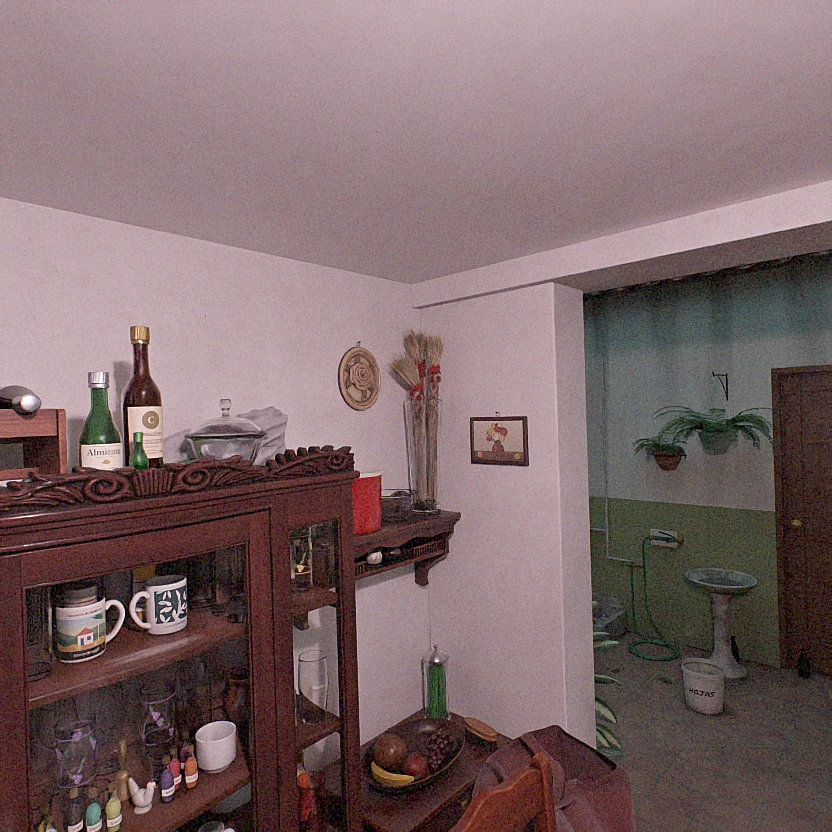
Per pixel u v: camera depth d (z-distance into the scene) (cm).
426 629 209.4
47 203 120.6
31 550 85.3
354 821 130.8
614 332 451.4
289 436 167.0
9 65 74.0
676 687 356.0
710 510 405.5
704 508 408.2
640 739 301.6
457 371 198.3
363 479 164.0
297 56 74.0
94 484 90.4
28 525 84.1
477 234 150.8
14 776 82.8
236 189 116.3
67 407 124.6
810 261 361.2
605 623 421.1
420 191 120.3
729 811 246.4
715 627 373.7
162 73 76.7
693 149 104.5
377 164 106.7
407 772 159.3
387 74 78.5
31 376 119.8
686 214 140.0
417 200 125.4
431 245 159.5
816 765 275.7
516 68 78.0
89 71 75.8
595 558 466.7
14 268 118.0
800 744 292.9
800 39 73.7
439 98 84.9
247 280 157.9
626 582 449.1
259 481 114.0
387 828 145.0
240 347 155.9
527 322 178.3
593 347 463.9
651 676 371.5
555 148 102.4
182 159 102.2
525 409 179.5
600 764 151.1
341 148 99.9
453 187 118.7
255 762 111.9
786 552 376.9
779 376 377.4
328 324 178.7
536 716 179.2
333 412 179.4
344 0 64.3
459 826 96.1
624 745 296.7
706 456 406.5
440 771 158.5
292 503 120.3
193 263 146.5
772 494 378.8
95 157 100.4
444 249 163.8
